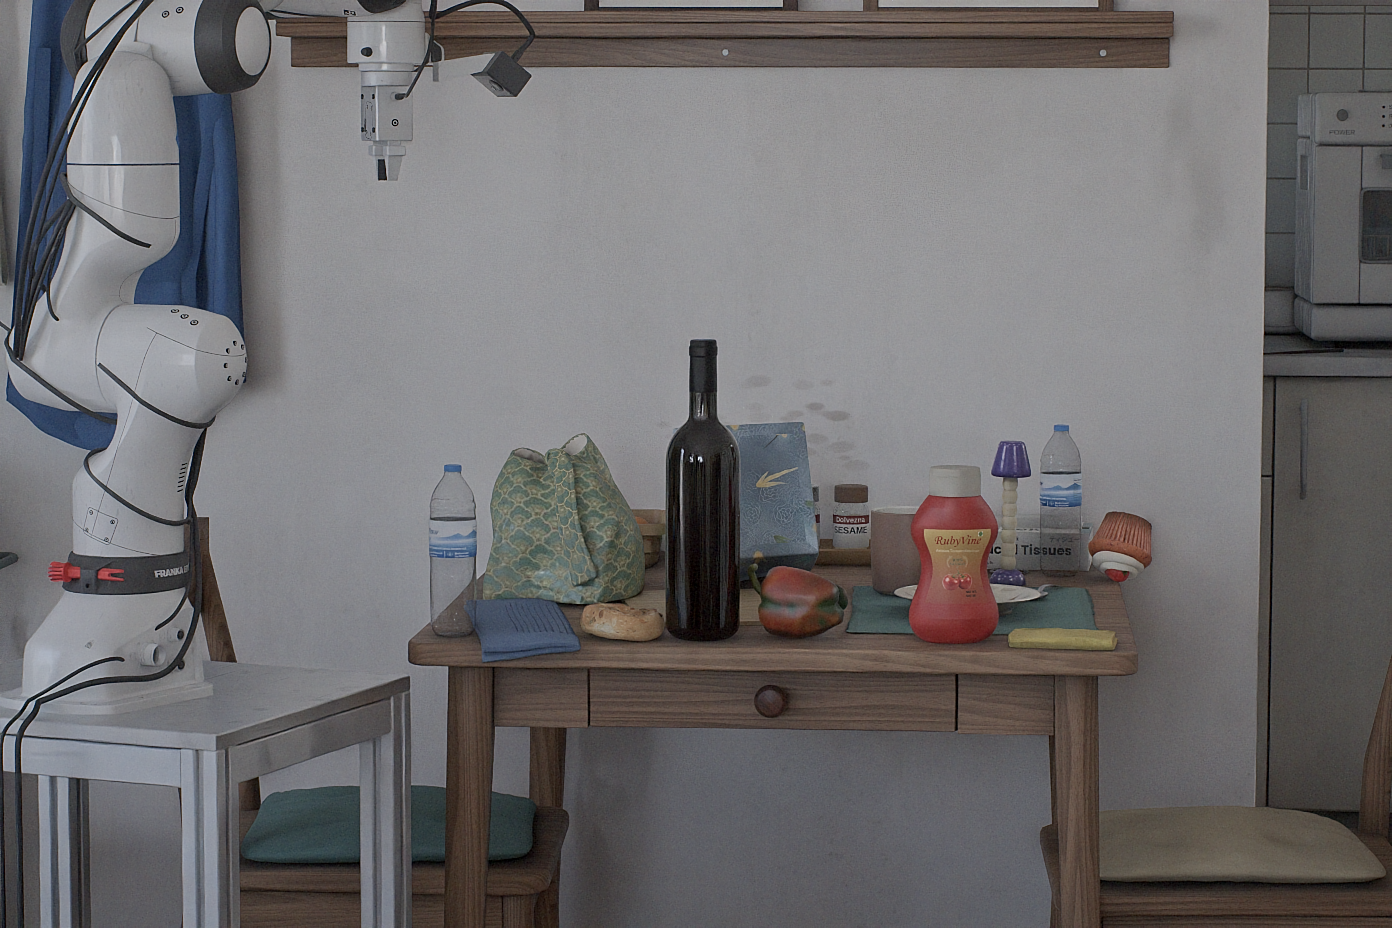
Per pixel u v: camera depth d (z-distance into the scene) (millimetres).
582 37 4387
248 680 3653
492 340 4447
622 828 4494
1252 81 4340
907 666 3627
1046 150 4368
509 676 3725
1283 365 5928
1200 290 4370
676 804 4485
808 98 4386
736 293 4416
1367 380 5941
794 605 3676
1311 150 6190
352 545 4486
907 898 4473
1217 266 4365
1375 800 4098
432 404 4461
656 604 3926
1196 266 4367
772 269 4410
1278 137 6529
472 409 4457
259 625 4506
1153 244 4369
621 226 4420
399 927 3690
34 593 4526
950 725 3690
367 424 4470
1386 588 5973
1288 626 5992
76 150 3506
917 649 3631
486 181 4428
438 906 3890
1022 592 3908
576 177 4418
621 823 4493
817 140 4390
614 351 4436
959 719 3691
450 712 3710
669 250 4418
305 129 4440
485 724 3708
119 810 4544
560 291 4434
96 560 3527
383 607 4491
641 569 3992
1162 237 4367
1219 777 4426
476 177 4428
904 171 4385
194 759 3347
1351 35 6500
